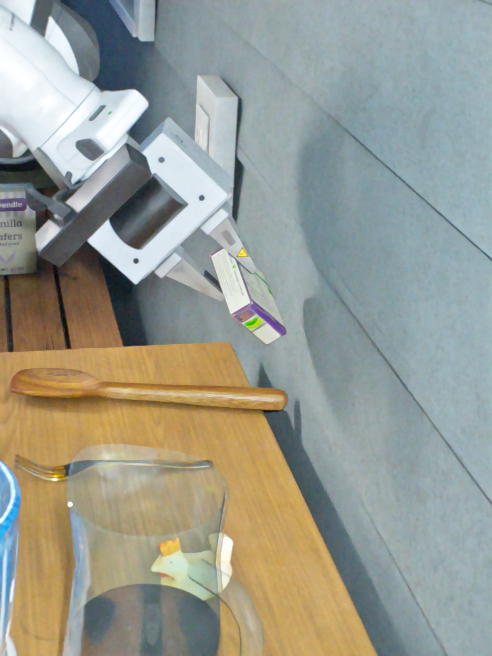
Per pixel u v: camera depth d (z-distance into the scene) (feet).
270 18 4.108
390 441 3.067
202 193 3.467
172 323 6.684
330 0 3.429
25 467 3.524
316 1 3.567
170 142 3.400
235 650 2.867
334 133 3.477
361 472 3.283
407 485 2.944
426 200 2.683
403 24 2.849
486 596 2.492
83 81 3.415
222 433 3.866
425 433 2.837
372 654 2.880
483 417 2.446
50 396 3.966
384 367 3.122
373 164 3.138
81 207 3.136
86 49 3.691
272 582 3.129
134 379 4.198
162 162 3.423
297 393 4.047
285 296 4.096
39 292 8.127
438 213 2.701
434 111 2.648
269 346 4.429
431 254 2.736
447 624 2.687
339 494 3.577
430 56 2.678
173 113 6.398
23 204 8.189
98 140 3.232
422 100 2.720
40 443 3.744
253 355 4.669
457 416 2.574
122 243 3.553
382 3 2.997
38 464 3.582
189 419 3.943
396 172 2.874
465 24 2.493
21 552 3.196
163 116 6.722
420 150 2.725
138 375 4.229
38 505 3.414
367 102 3.093
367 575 3.318
